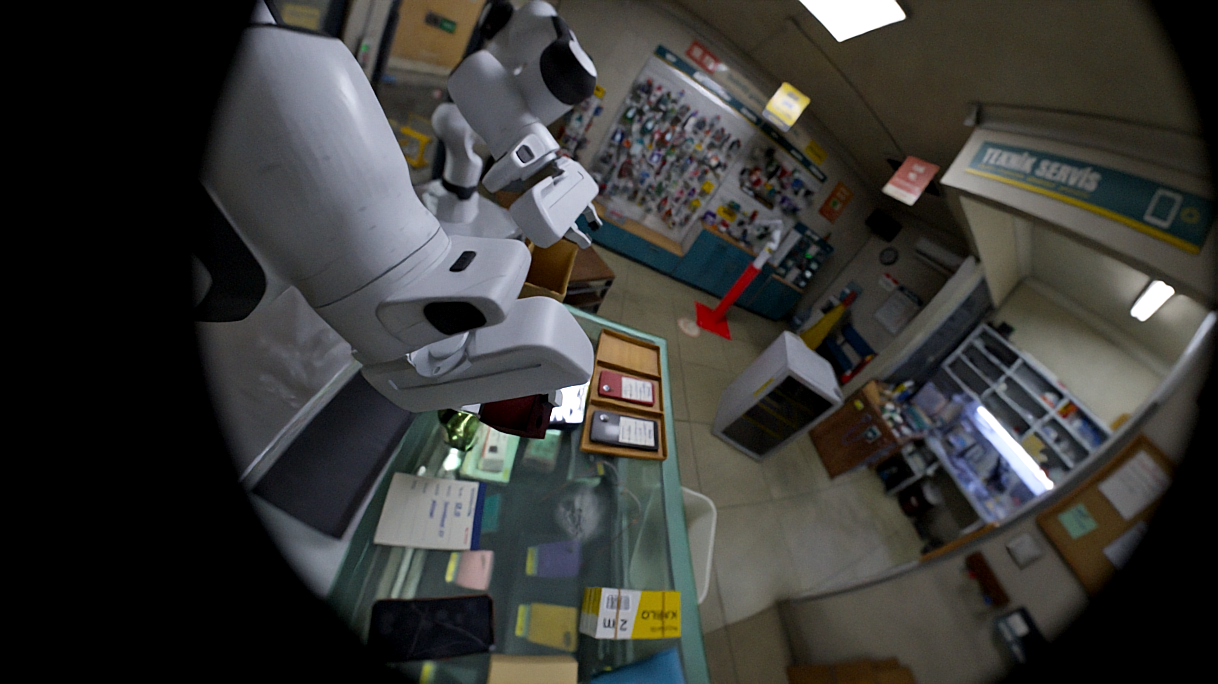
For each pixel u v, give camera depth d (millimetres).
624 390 598
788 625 699
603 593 202
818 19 1279
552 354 149
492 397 164
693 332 2657
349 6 421
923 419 2005
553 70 282
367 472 363
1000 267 1695
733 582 857
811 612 687
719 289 3566
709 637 594
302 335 206
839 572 1066
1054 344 1497
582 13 1962
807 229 3481
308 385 178
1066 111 594
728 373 2403
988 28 624
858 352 3387
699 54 2397
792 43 1760
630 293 2580
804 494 1564
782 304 3965
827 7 1137
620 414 535
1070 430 1034
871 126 2179
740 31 2022
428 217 111
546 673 105
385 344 86
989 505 1280
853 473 2005
